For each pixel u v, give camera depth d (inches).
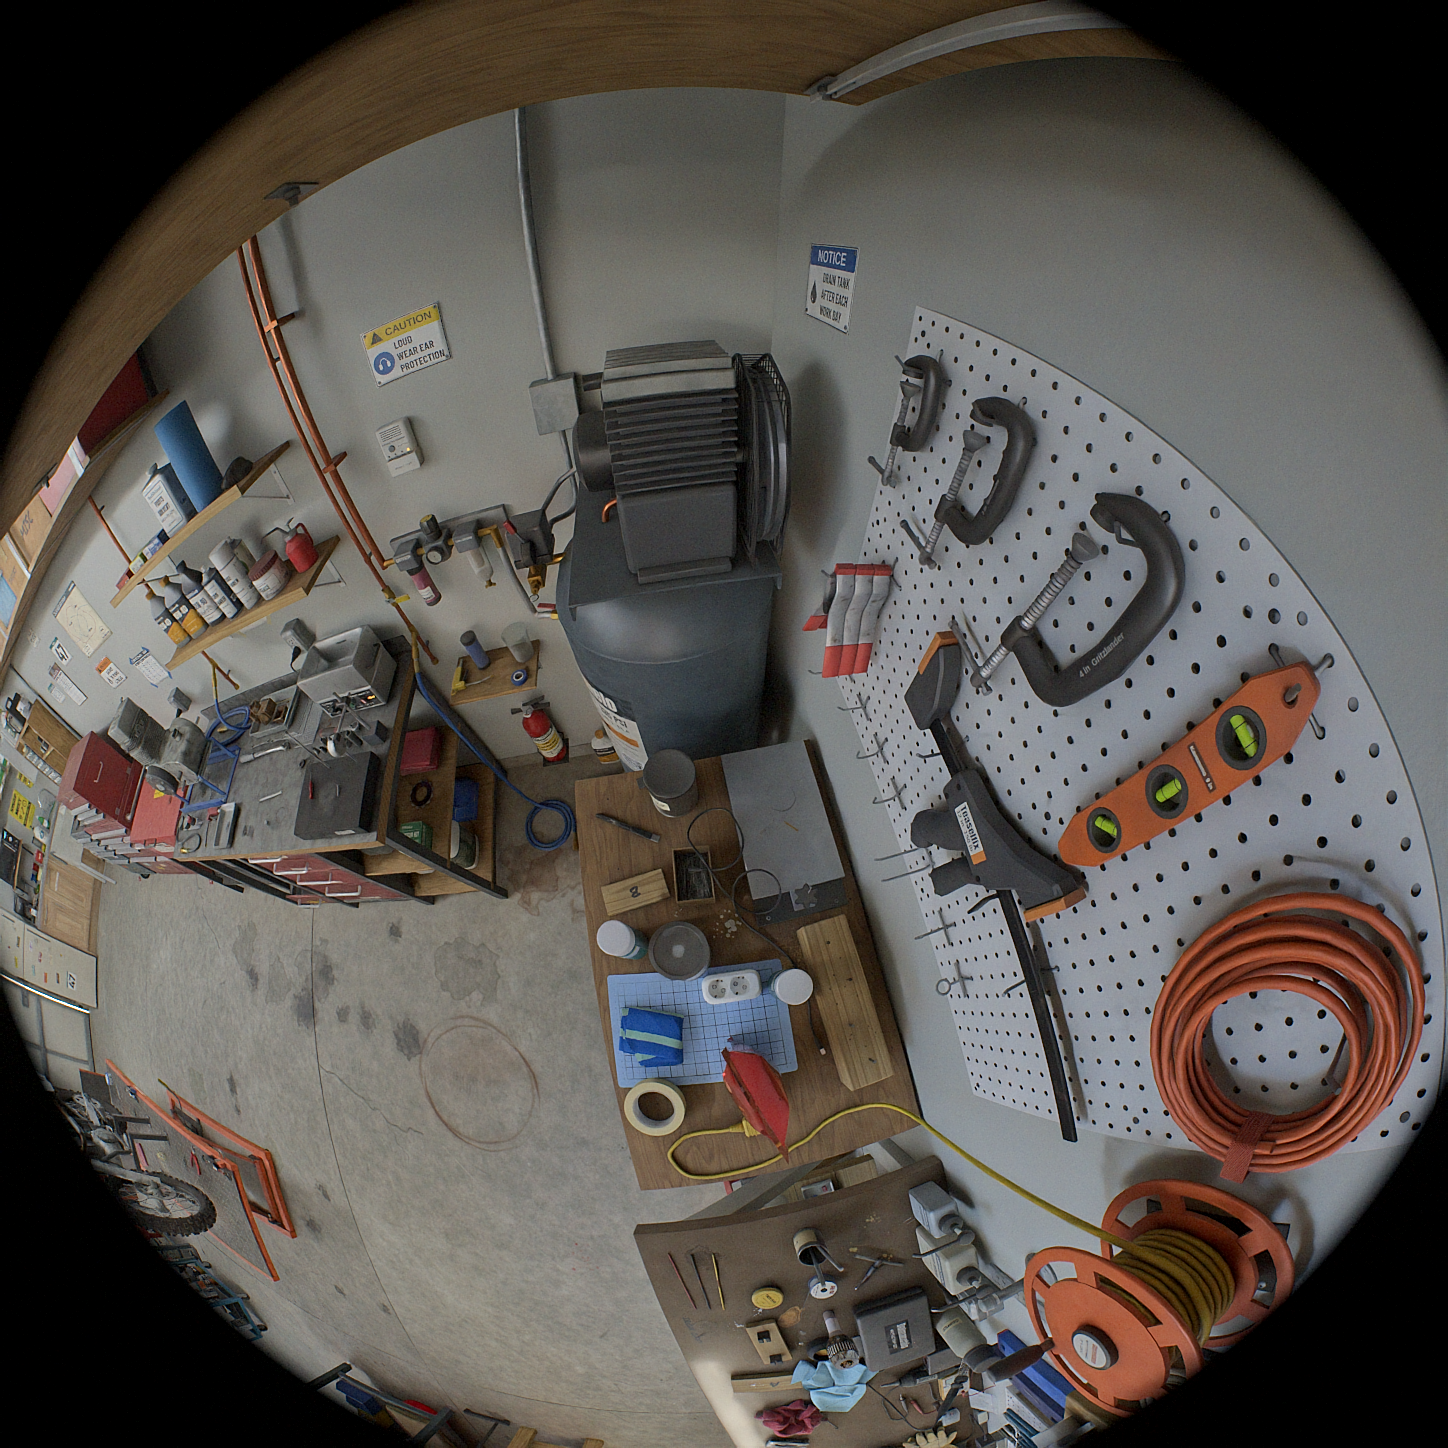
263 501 24.92
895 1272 15.78
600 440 28.99
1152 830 7.69
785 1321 13.21
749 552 28.80
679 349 19.71
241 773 37.58
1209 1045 5.31
